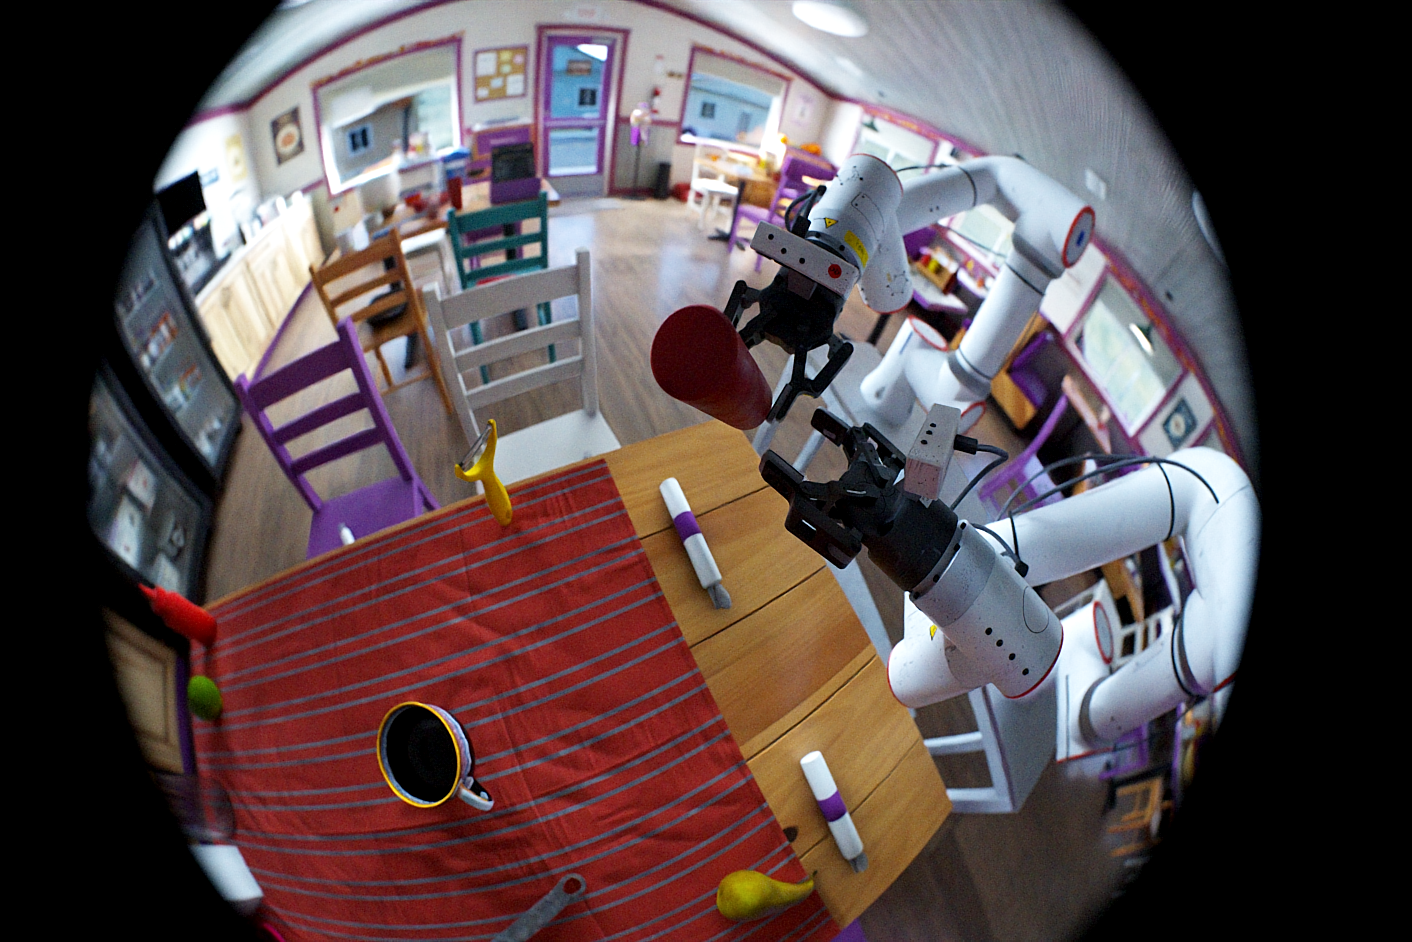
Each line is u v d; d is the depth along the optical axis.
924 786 0.317
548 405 1.587
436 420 1.441
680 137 3.475
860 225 0.264
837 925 0.207
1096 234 1.201
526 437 0.901
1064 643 0.322
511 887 0.212
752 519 0.525
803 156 3.805
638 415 1.633
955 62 0.917
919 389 0.630
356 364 0.521
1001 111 1.050
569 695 0.355
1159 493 0.105
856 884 0.243
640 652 0.397
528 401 1.583
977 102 1.206
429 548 0.413
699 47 2.453
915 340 0.610
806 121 3.703
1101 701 0.179
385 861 0.177
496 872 0.219
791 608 0.456
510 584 0.413
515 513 0.467
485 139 2.214
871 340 2.184
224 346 0.886
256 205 1.046
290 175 1.312
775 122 3.638
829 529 0.234
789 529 0.258
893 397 0.712
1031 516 0.240
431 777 0.252
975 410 0.532
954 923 0.444
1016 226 0.299
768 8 1.498
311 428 0.533
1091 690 0.217
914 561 0.219
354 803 0.204
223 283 0.753
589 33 1.977
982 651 0.184
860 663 0.421
